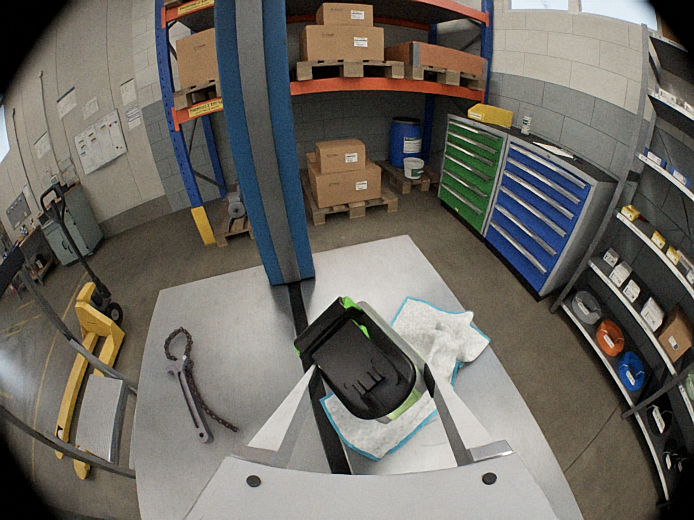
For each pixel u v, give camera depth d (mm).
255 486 63
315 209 2113
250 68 210
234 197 1943
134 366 1078
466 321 347
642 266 854
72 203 1548
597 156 1036
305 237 407
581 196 913
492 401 279
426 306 405
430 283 455
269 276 436
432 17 1592
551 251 1193
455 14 1363
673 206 519
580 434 722
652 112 424
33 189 1105
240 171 299
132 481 528
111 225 2290
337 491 66
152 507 129
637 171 727
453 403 134
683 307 490
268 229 374
